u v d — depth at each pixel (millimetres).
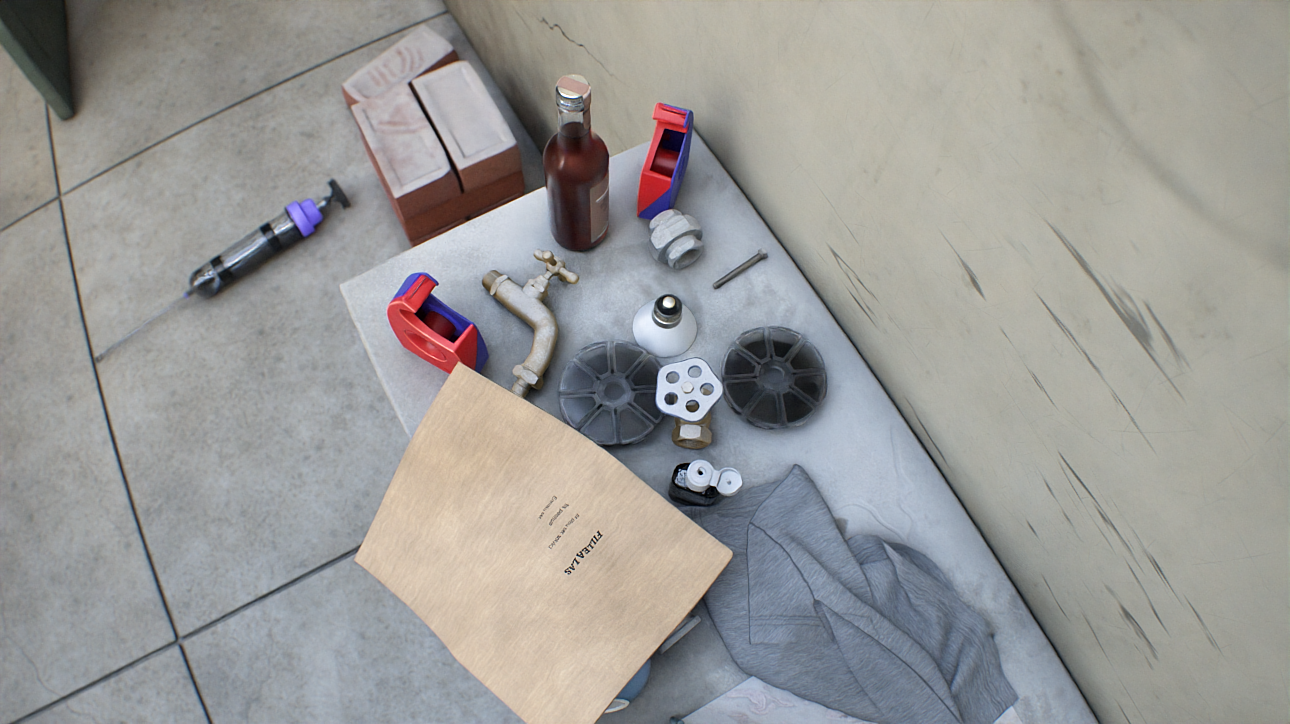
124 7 1783
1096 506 550
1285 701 422
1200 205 362
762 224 842
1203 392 412
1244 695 460
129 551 1261
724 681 662
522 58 1398
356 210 1549
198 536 1282
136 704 1159
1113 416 495
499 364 768
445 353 703
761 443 748
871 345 767
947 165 542
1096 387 500
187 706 1167
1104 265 447
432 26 1754
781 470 738
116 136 1613
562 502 657
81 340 1414
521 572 637
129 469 1319
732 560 694
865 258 704
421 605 668
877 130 597
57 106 1576
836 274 766
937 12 474
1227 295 369
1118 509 527
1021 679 667
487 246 818
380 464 1352
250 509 1307
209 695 1178
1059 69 409
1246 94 308
